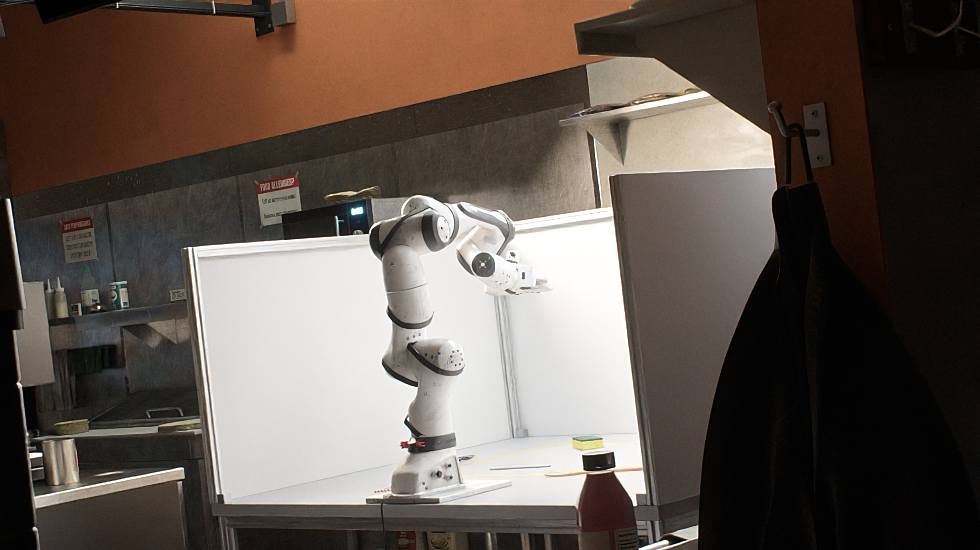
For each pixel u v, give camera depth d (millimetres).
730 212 3869
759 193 3966
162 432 6771
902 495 1594
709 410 3736
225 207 7641
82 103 8343
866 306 1614
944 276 1755
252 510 4523
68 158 8460
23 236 8786
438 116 6691
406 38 6781
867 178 1655
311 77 7185
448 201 6685
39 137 8622
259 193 7470
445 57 6641
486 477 4493
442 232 4218
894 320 1668
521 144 6402
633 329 3584
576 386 5403
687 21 1924
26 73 8658
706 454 1628
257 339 4823
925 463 1630
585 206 6210
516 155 6423
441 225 4220
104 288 8329
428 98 6721
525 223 5469
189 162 7798
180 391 7572
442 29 6641
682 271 3709
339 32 7046
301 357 4939
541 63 6307
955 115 1809
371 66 6930
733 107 1890
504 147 6462
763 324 1661
